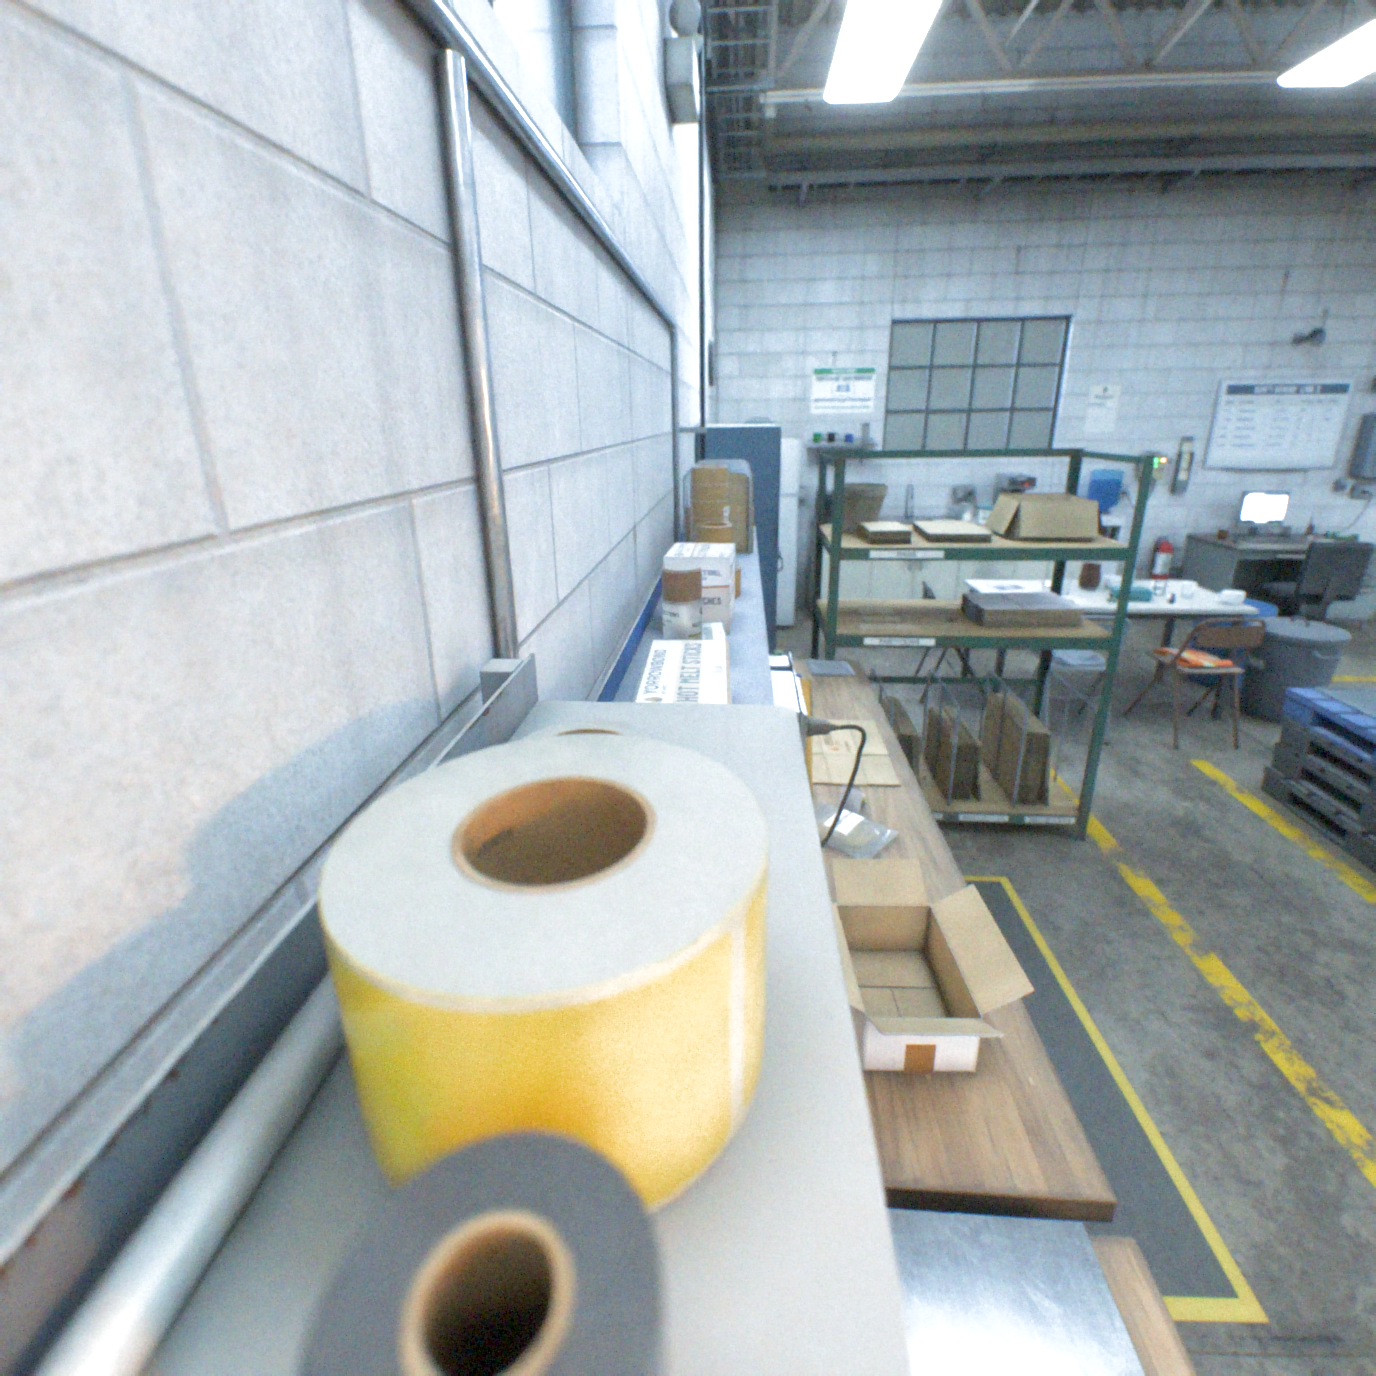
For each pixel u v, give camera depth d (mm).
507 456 773
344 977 225
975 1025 1029
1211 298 5974
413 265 550
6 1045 249
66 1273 204
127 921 299
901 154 5727
